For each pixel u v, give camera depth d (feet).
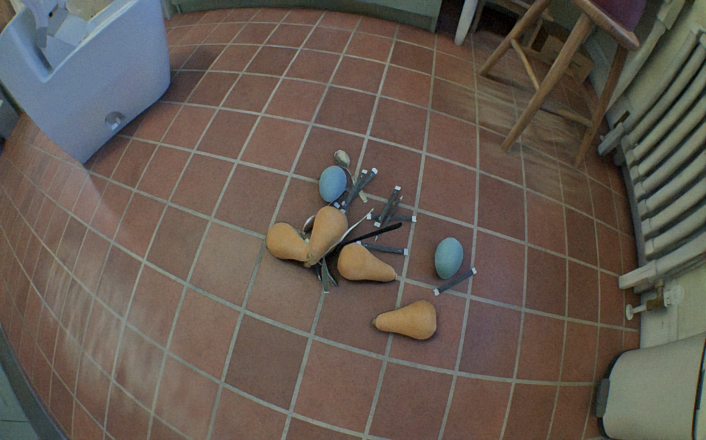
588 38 2.864
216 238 1.874
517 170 2.151
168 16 3.212
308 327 1.669
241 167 2.100
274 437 1.389
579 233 1.933
